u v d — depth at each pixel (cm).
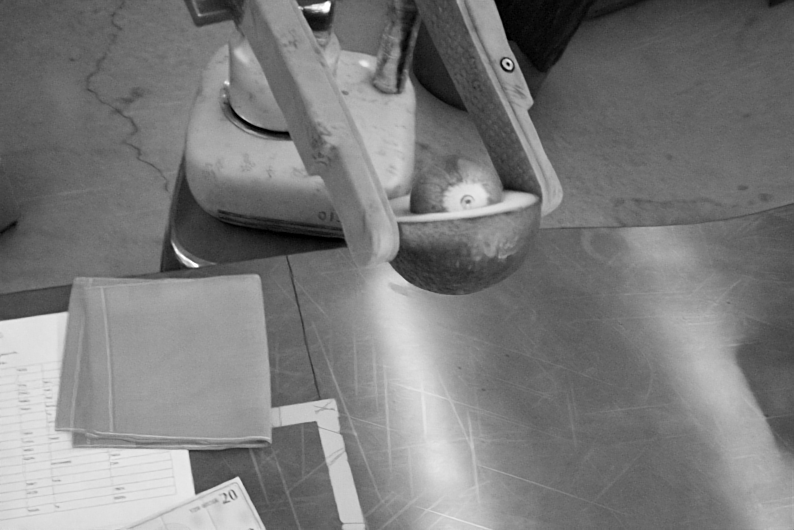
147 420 59.6
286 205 94.5
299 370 62.0
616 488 57.8
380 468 58.8
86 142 202.3
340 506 57.7
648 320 63.3
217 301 62.9
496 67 25.0
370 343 62.7
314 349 62.7
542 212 26.2
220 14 26.5
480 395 60.8
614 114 206.3
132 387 60.6
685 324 63.2
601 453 58.9
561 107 207.2
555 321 63.2
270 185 91.9
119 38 219.1
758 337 62.7
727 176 196.7
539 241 66.3
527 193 25.6
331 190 26.0
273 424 60.3
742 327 63.1
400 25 83.7
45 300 64.9
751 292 64.5
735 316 63.6
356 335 63.0
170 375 60.9
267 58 25.4
